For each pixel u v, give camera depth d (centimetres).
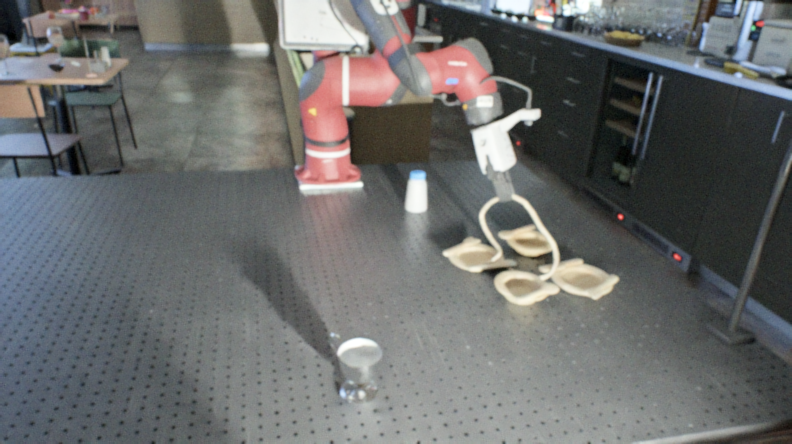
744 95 254.2
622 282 129.9
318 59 165.6
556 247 144.7
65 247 134.9
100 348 101.6
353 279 126.4
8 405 88.5
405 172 191.5
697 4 347.3
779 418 92.4
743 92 254.7
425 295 121.5
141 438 83.4
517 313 116.6
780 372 103.0
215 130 499.9
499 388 95.9
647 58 312.7
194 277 124.7
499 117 517.3
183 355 100.6
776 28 256.9
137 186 171.1
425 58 118.2
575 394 95.3
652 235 320.1
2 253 131.3
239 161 428.2
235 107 576.9
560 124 411.4
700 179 282.1
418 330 109.9
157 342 103.7
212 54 866.6
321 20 161.8
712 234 276.5
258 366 98.6
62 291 117.8
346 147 177.6
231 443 83.0
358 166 195.8
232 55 866.1
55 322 108.1
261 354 101.6
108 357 99.4
